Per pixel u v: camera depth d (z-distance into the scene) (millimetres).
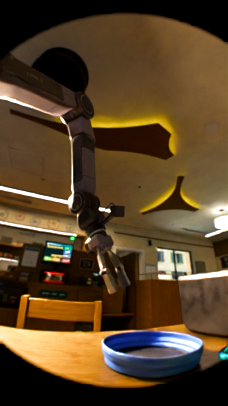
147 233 6013
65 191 3849
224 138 2374
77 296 1732
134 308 1912
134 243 5612
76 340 352
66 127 2200
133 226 5804
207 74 1615
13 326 1342
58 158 2876
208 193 3759
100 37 1356
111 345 293
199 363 218
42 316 711
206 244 7009
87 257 2542
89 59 1541
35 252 2261
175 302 1791
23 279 1933
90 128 461
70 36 1329
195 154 2705
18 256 3865
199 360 217
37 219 4640
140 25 1249
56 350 273
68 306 758
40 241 4429
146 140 2374
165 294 1789
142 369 188
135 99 1934
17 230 4297
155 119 2169
